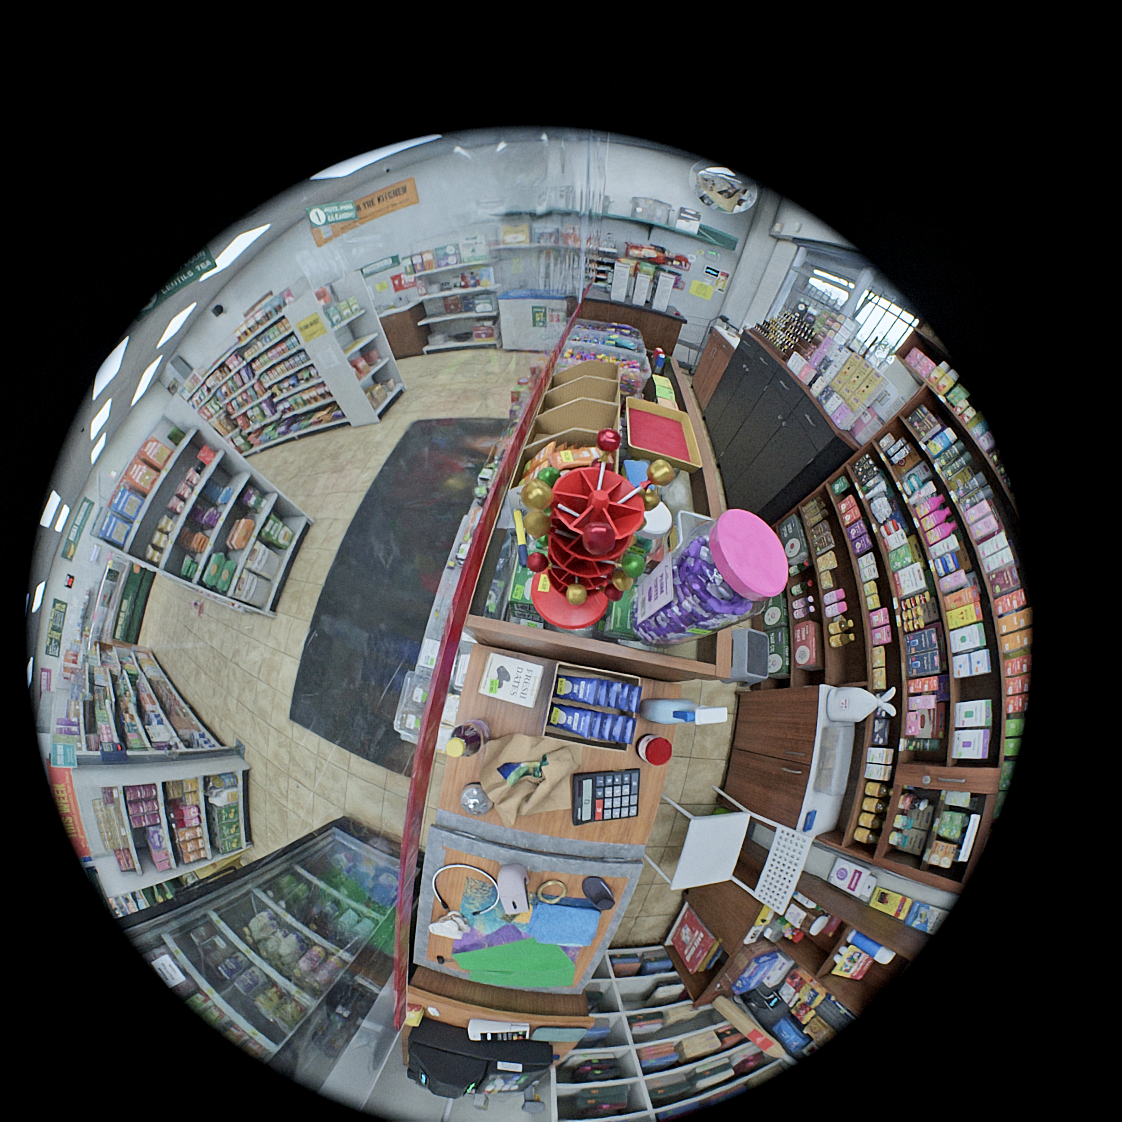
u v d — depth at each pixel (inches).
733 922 23.74
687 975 23.71
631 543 12.89
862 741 22.87
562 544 10.75
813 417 25.09
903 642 15.20
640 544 17.31
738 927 21.91
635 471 19.75
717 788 47.94
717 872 30.53
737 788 42.82
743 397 48.09
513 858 20.05
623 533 9.04
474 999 12.43
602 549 7.48
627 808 21.05
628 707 18.13
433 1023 8.74
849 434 20.32
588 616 17.99
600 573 12.18
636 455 21.67
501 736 22.23
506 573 39.36
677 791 50.54
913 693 13.24
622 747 18.86
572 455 16.50
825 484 30.63
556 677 22.00
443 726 38.69
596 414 19.03
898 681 17.60
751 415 46.57
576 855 20.68
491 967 15.70
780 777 32.26
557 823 21.60
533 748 22.78
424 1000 10.65
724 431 62.72
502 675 22.64
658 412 23.41
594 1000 21.91
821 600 34.71
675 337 24.86
